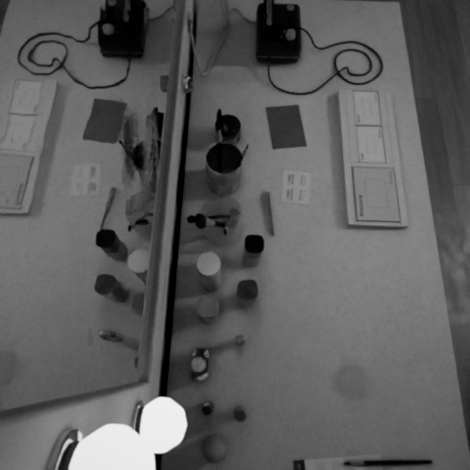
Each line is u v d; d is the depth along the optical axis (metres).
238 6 0.978
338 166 0.823
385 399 0.669
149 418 0.318
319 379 0.680
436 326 0.710
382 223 0.764
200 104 0.877
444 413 0.661
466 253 1.566
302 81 0.899
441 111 1.798
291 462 0.637
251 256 0.674
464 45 1.931
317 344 0.700
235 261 0.752
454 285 1.521
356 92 0.872
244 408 0.664
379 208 0.771
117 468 0.167
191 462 0.637
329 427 0.654
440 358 0.692
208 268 0.596
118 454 0.171
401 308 0.722
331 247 0.762
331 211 0.788
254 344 0.700
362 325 0.711
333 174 0.817
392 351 0.696
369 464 0.629
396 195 0.781
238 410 0.617
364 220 0.764
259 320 0.714
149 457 0.180
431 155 1.719
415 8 2.015
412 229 0.775
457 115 1.791
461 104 1.811
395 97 0.883
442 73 1.873
